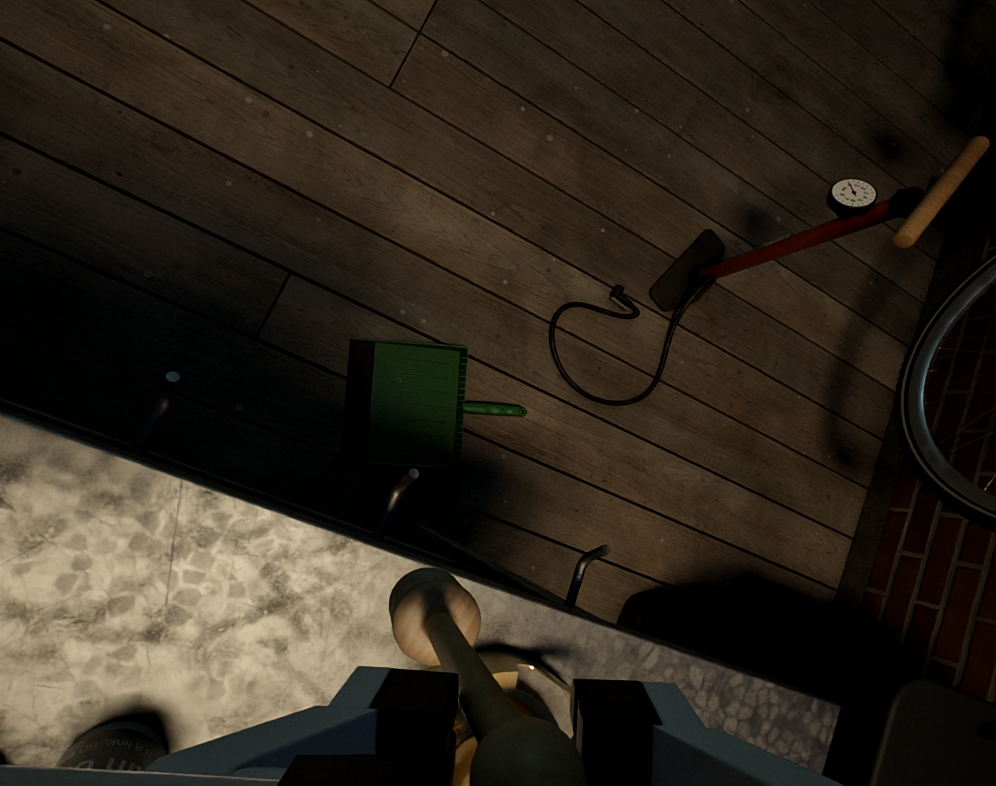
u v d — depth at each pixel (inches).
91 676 9.62
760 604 57.99
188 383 41.48
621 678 12.98
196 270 41.93
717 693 13.84
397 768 2.90
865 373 64.16
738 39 59.77
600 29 54.21
